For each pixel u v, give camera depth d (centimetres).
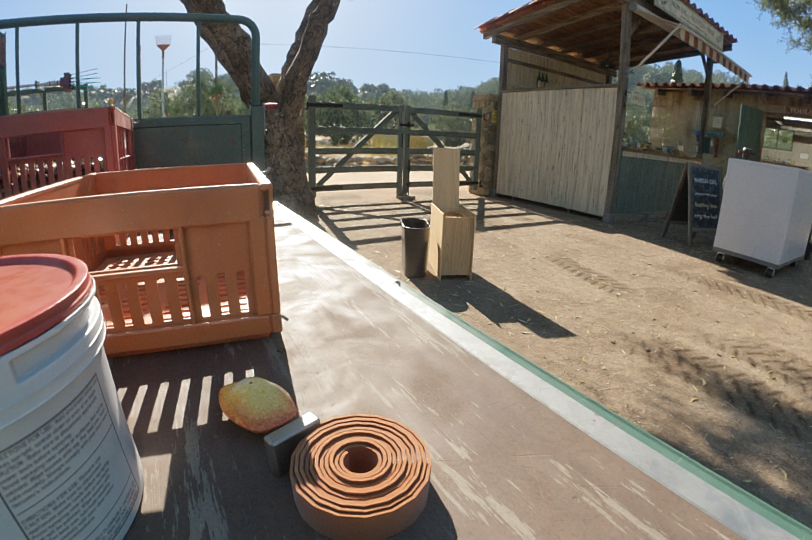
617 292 240.8
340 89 3206.8
